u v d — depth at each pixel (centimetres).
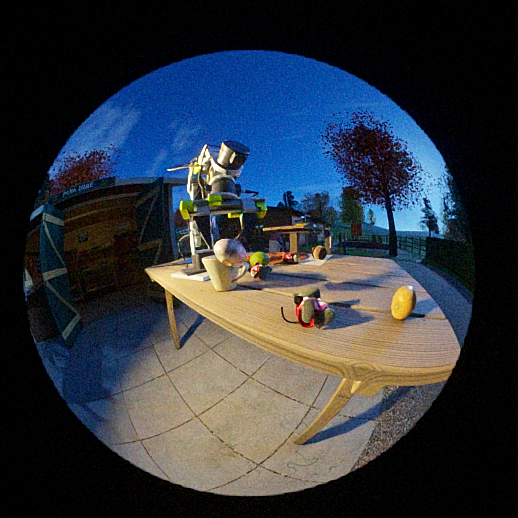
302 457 15.8
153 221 160.9
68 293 79.6
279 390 63.8
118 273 321.5
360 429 18.3
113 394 36.6
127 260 343.4
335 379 60.7
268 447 26.4
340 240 261.8
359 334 11.8
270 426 39.9
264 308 21.8
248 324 17.9
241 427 40.4
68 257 160.6
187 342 115.1
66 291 74.6
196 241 46.3
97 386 32.9
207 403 55.7
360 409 31.5
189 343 113.8
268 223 1036.5
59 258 59.2
